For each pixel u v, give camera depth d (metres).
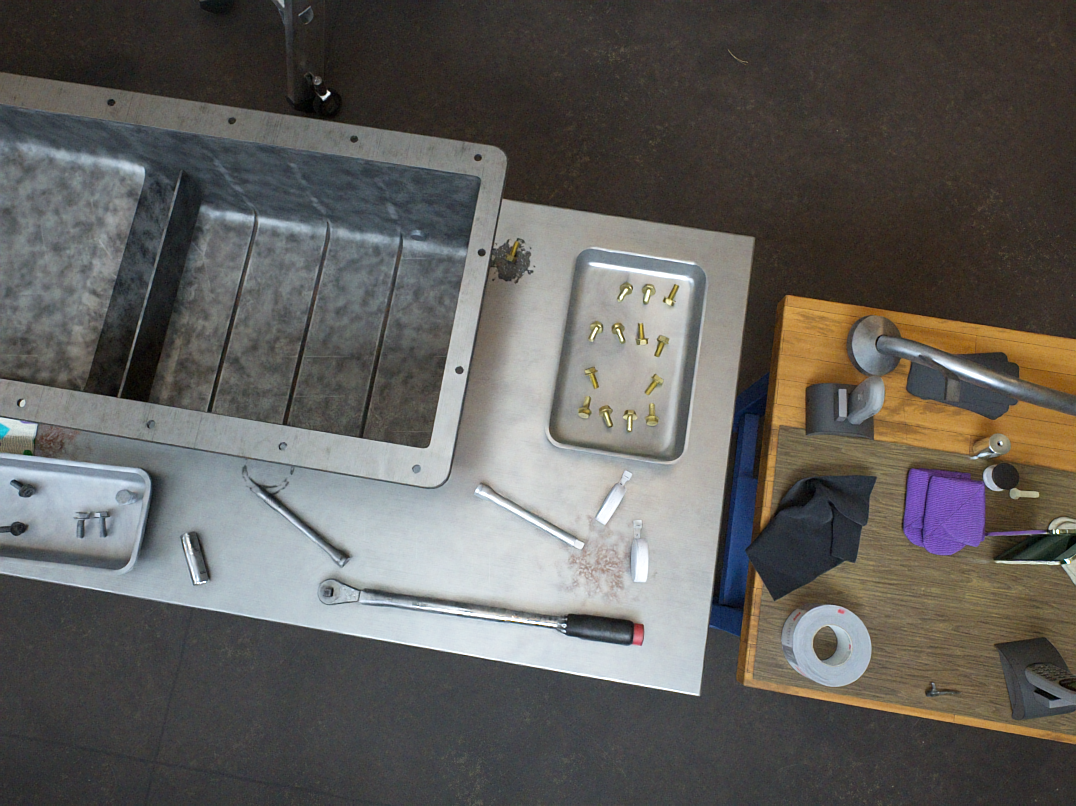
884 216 1.850
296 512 0.927
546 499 0.928
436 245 0.983
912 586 1.077
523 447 0.940
